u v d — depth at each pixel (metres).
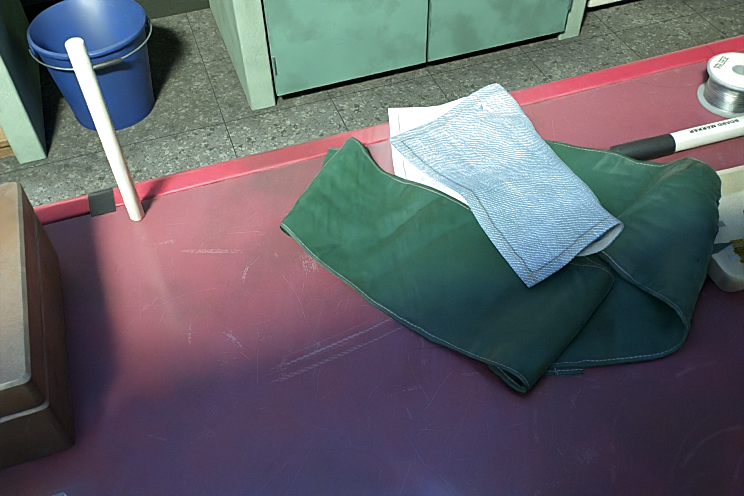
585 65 2.126
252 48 1.878
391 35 1.970
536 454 0.420
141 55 1.884
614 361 0.458
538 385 0.451
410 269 0.503
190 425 0.438
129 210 0.544
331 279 0.510
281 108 2.022
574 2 2.129
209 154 1.899
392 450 0.424
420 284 0.494
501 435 0.429
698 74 0.661
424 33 2.002
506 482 0.410
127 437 0.433
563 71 2.108
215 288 0.507
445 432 0.431
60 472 0.419
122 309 0.497
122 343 0.478
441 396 0.447
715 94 0.619
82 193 1.811
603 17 2.295
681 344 0.456
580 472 0.413
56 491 0.412
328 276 0.512
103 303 0.501
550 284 0.488
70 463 0.423
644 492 0.404
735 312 0.484
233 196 0.568
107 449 0.428
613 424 0.432
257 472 0.417
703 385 0.448
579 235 0.492
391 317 0.486
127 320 0.491
